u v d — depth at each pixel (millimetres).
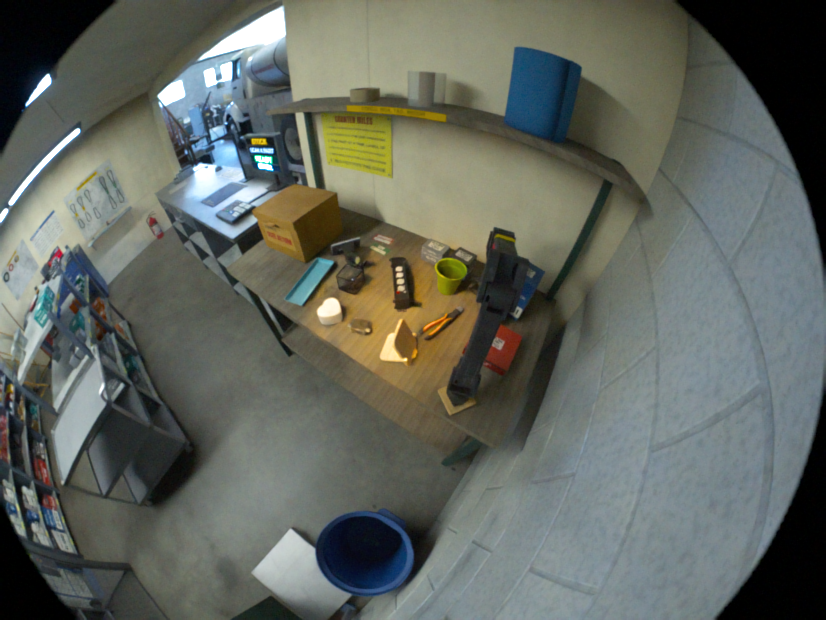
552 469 490
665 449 191
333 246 1093
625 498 215
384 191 1184
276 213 1011
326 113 975
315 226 1086
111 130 1362
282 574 984
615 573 133
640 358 363
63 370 773
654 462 200
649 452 224
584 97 436
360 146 1044
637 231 551
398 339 796
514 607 231
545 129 470
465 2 350
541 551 305
